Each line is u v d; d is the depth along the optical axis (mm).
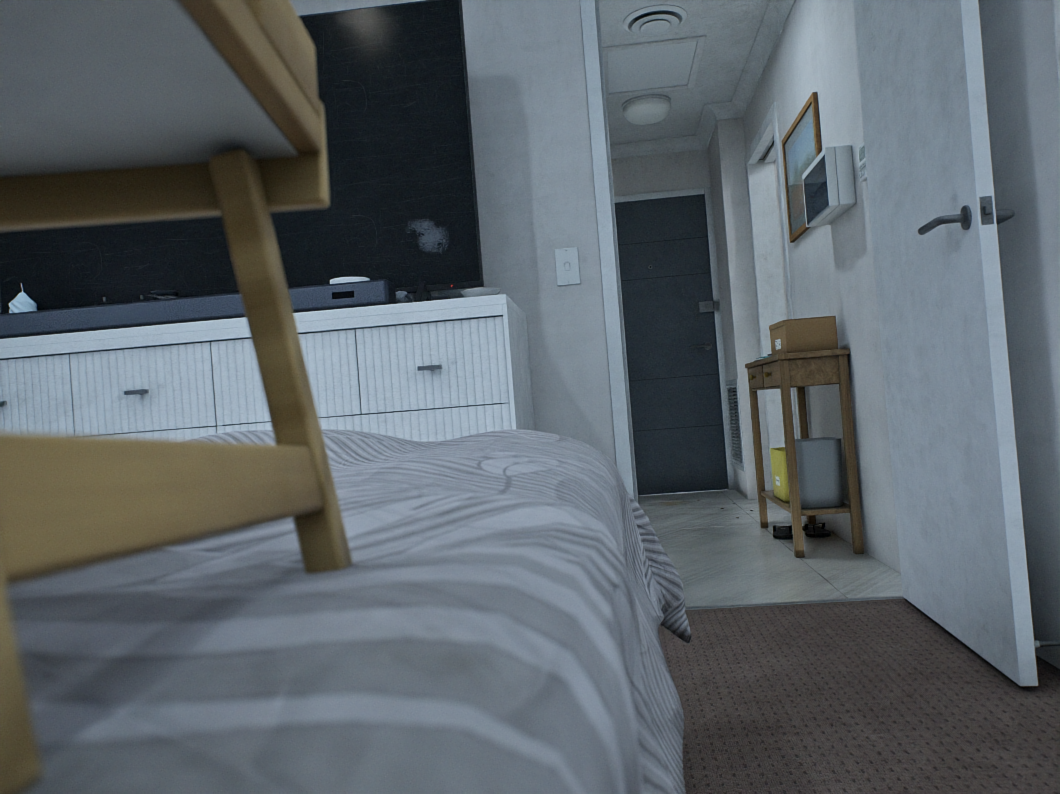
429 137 2459
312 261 2487
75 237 2553
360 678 210
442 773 165
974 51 1809
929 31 2004
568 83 2721
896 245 2377
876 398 3072
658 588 1584
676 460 5941
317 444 396
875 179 2529
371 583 305
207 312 2288
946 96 1929
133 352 2306
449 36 2457
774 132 4394
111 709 205
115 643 261
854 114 3070
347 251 2477
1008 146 1949
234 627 266
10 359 2337
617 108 5230
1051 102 1755
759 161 5262
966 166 1846
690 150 5961
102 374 2314
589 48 2704
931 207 2079
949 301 2008
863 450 3287
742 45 4436
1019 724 1626
